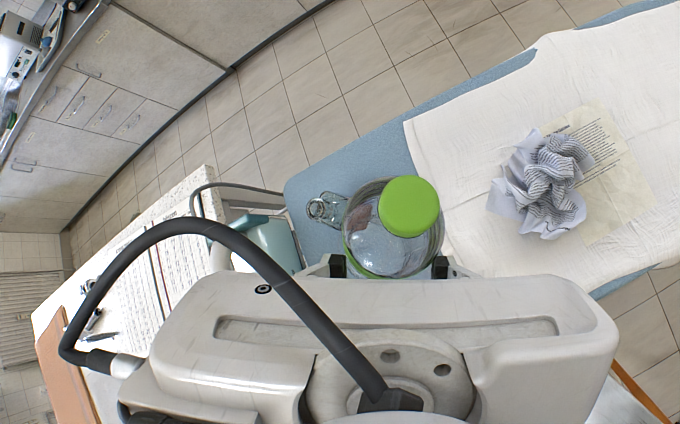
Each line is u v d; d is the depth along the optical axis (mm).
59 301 643
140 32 1060
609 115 414
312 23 1641
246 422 75
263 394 79
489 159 438
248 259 86
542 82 440
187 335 91
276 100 1601
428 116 462
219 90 1711
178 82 1448
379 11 1565
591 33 433
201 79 1531
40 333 661
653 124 399
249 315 110
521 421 95
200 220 92
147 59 1201
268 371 84
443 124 456
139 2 958
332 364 89
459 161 445
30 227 1533
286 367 87
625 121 409
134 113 1426
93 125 1290
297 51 1627
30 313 1312
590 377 95
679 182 380
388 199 140
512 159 419
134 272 557
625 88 415
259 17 1409
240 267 425
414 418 63
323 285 140
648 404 542
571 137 383
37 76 894
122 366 79
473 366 96
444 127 456
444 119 457
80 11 858
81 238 1877
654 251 372
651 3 426
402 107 1450
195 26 1237
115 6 889
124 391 71
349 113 1498
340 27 1596
